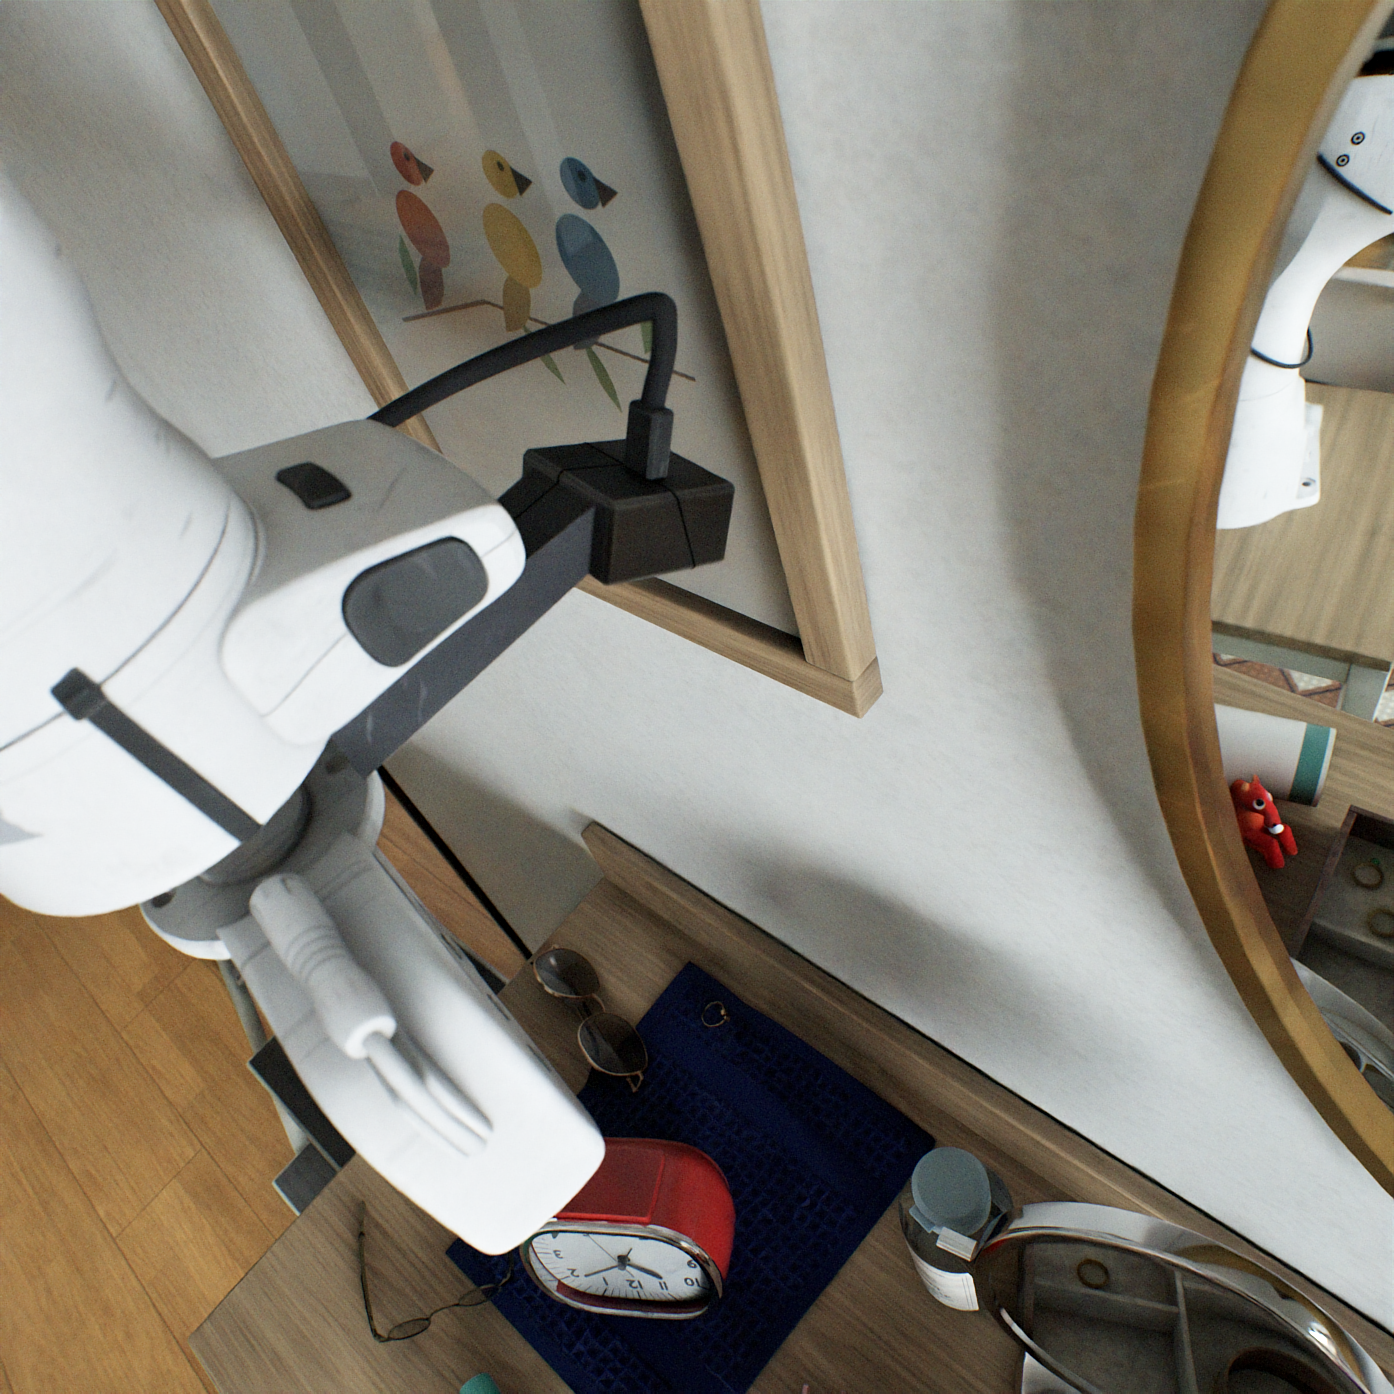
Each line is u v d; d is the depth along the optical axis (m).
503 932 1.843
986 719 0.367
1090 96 0.194
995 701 0.356
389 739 0.255
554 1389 0.647
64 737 0.171
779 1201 0.684
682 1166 0.623
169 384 0.757
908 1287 0.635
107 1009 1.957
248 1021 1.276
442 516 0.214
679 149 0.248
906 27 0.208
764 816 0.580
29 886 0.194
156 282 0.619
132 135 0.492
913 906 0.530
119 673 0.173
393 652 0.216
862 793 0.476
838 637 0.356
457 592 0.221
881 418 0.295
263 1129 1.715
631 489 0.262
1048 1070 0.568
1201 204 0.167
